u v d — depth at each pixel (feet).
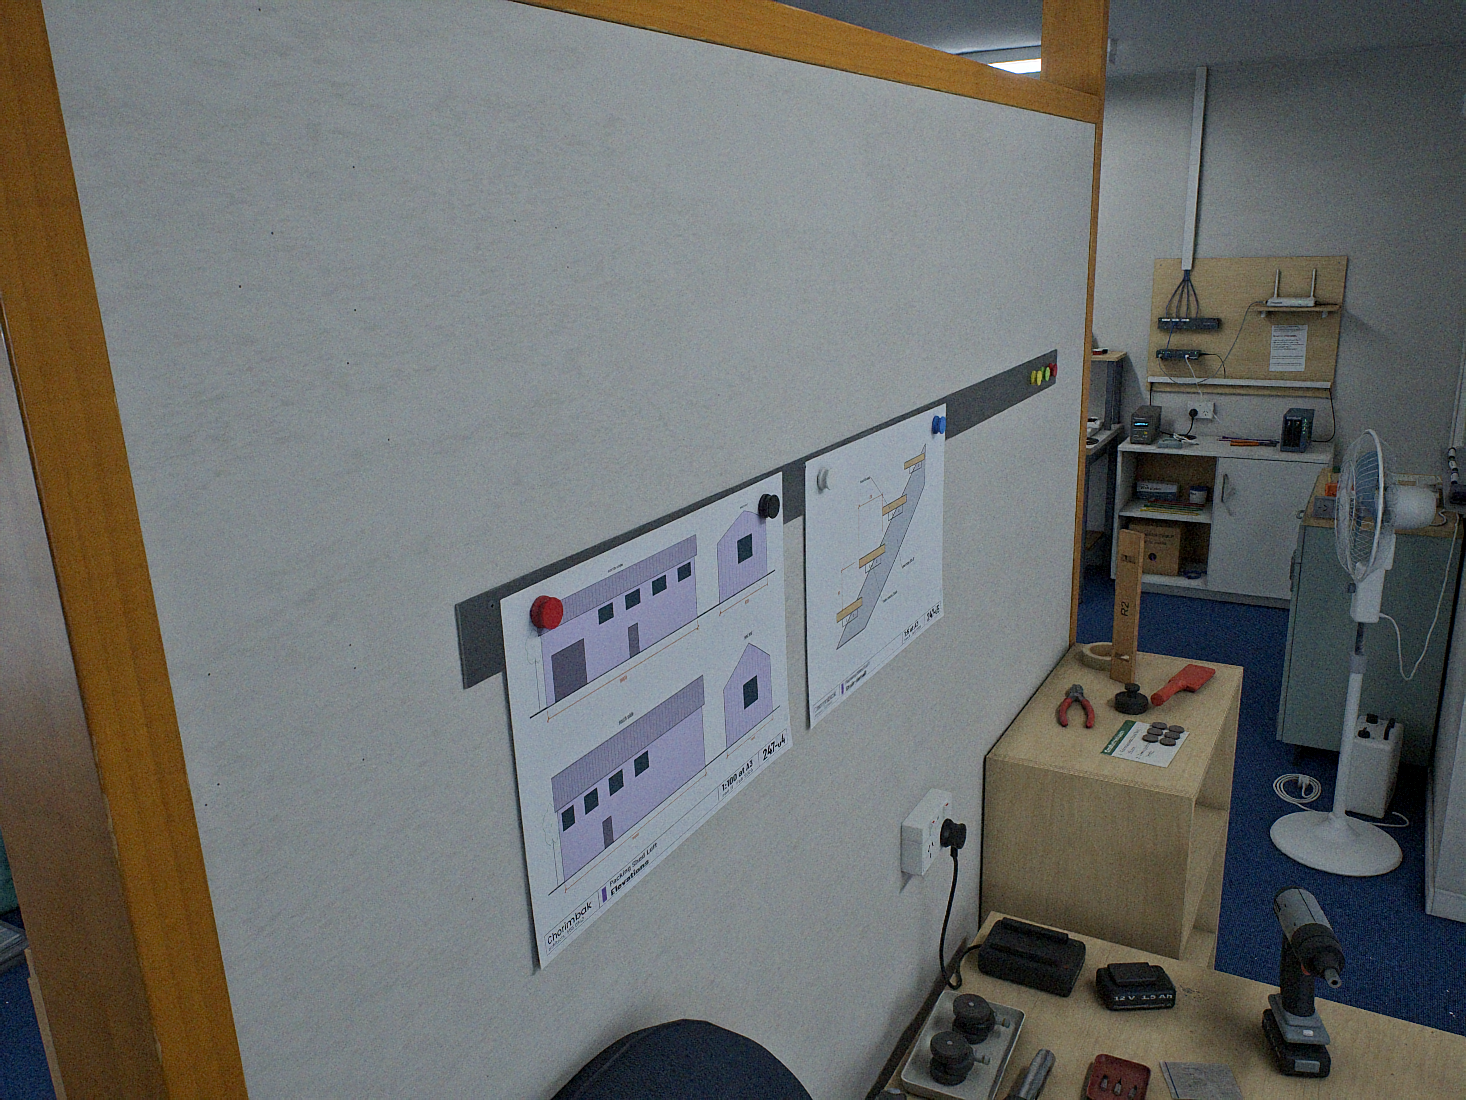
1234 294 17.700
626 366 2.934
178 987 1.975
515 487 2.612
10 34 1.574
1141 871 5.902
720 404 3.364
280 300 2.013
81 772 1.832
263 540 2.038
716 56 3.137
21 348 1.632
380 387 2.233
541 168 2.568
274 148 1.968
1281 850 10.923
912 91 4.338
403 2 2.176
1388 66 16.014
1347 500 10.001
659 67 2.913
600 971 3.147
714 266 3.249
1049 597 7.073
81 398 1.715
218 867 2.033
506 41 2.427
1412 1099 4.780
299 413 2.074
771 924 4.079
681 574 3.255
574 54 2.622
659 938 3.405
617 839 3.120
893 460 4.556
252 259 1.955
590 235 2.747
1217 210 17.545
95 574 1.764
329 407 2.131
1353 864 10.546
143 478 1.828
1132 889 5.953
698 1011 3.672
